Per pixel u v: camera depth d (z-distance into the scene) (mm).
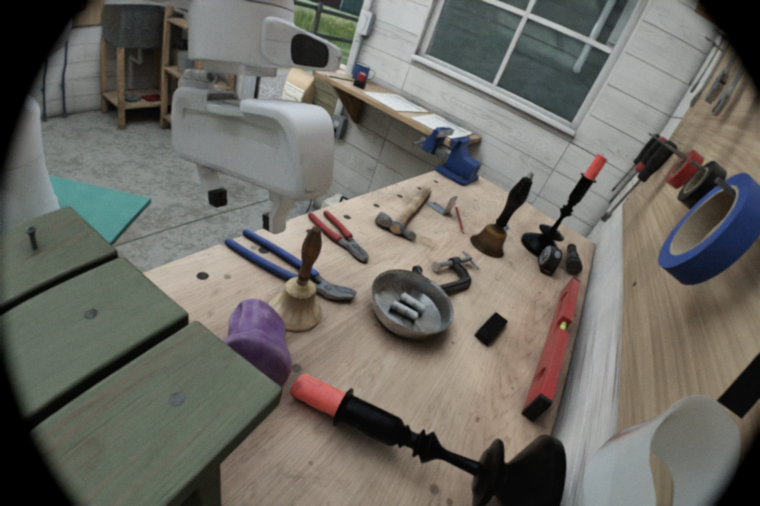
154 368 185
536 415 515
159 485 144
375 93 1675
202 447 164
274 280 577
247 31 249
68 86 2290
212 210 2109
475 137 1665
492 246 892
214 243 1894
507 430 498
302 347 495
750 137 380
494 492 344
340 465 387
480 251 895
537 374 590
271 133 282
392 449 422
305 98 3640
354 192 2277
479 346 619
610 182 1489
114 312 201
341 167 2261
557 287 889
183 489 148
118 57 2174
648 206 744
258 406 191
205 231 1943
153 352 192
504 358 617
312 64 281
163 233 1815
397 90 1871
